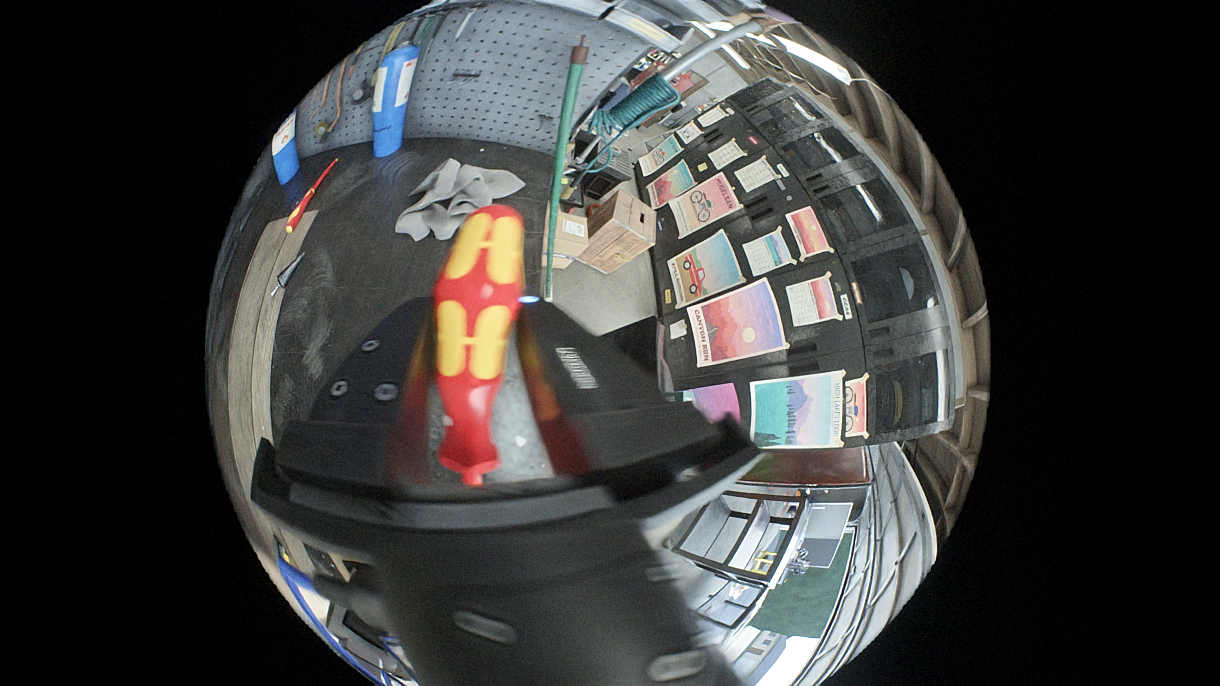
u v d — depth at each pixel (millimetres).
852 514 2176
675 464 56
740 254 1230
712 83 1923
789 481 974
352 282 207
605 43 122
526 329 88
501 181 347
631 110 294
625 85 300
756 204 1080
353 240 201
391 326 63
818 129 435
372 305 229
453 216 296
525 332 89
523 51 123
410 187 257
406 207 257
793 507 3673
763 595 1250
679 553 1401
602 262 1568
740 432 67
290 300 122
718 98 2304
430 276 284
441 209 273
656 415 56
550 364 71
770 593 3867
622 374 77
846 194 579
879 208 450
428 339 77
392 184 234
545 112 296
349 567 96
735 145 1059
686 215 1571
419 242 274
